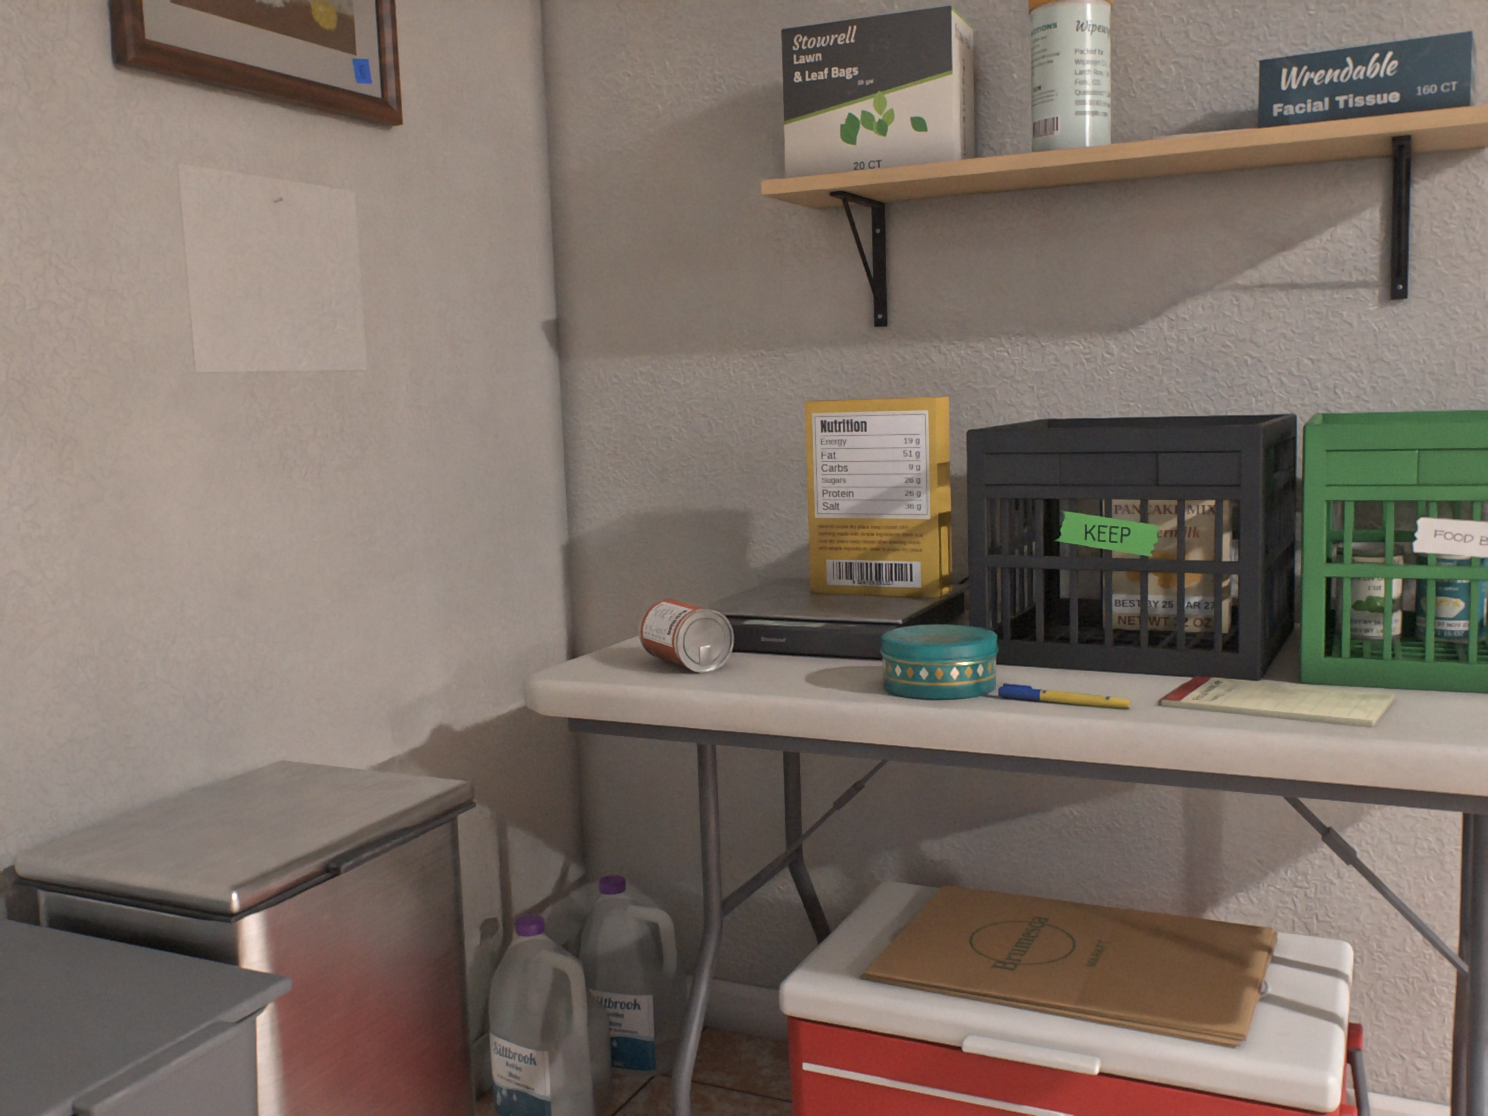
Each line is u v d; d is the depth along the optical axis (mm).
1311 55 1637
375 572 1922
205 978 1184
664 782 2341
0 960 1239
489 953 2183
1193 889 1980
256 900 1258
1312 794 1314
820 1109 1662
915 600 1866
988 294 1997
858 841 2199
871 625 1735
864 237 2067
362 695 1904
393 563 1956
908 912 1861
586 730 1664
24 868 1346
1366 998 1897
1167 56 1853
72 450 1482
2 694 1415
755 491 2198
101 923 1312
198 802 1503
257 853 1327
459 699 2100
